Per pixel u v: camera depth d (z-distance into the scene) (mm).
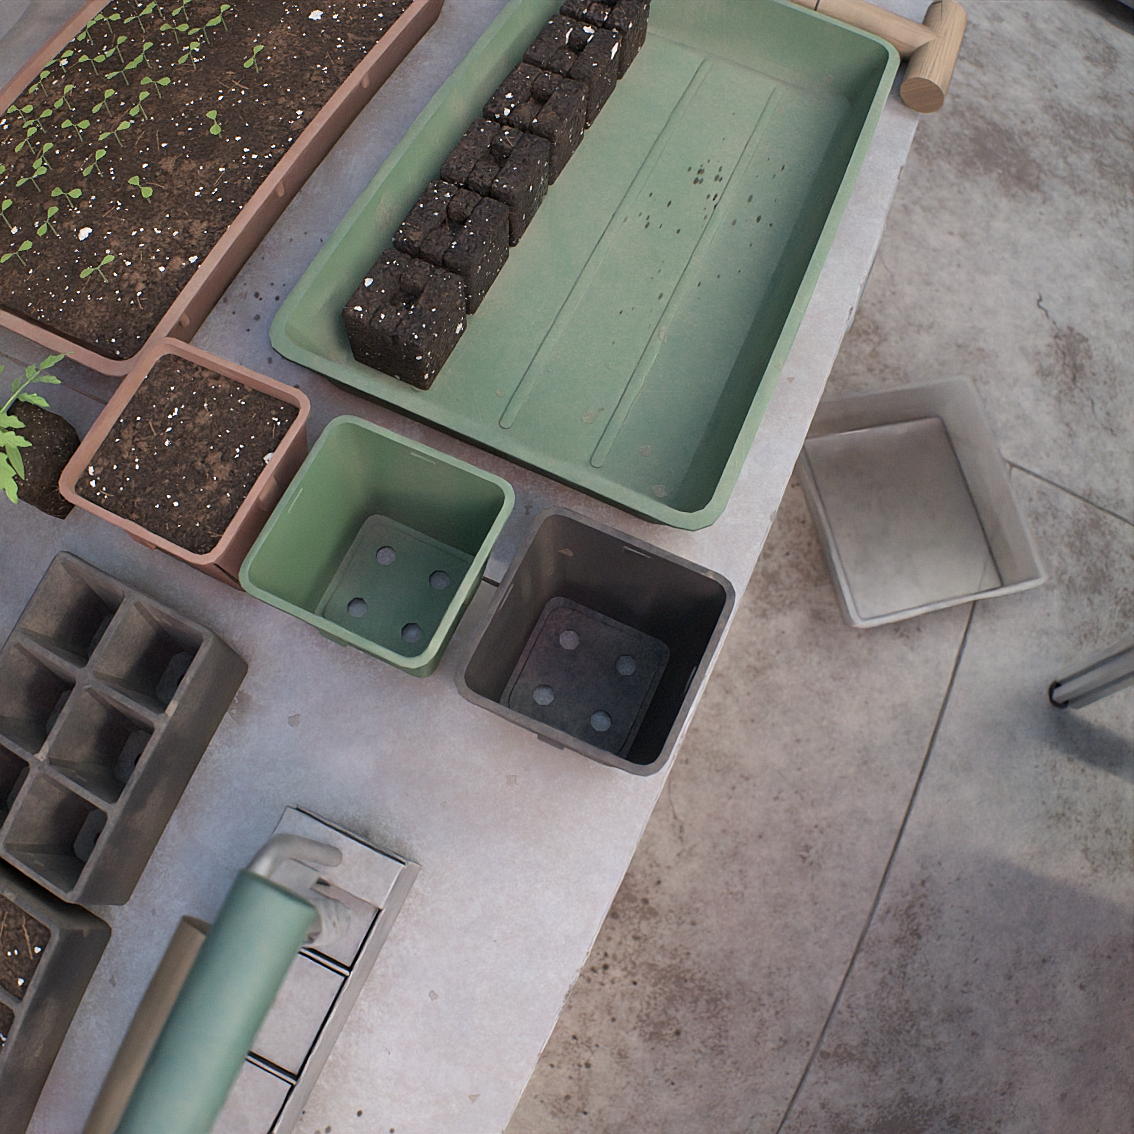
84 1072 393
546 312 541
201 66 554
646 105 602
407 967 422
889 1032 1203
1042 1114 1151
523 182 516
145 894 427
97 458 421
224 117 537
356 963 371
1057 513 1487
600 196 573
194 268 497
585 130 592
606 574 441
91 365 464
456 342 527
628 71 614
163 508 412
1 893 367
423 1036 411
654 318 543
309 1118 394
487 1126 397
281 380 525
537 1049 411
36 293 489
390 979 420
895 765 1337
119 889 409
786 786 1323
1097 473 1517
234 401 433
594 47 557
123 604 415
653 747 398
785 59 609
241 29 567
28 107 523
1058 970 1231
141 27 571
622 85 608
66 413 514
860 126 548
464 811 449
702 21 611
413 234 500
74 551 486
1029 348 1599
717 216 570
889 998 1220
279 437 427
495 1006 417
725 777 1325
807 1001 1218
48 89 549
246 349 531
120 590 418
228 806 444
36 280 492
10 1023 350
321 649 473
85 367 525
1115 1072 1169
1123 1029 1194
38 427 450
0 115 542
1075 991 1219
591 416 519
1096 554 1465
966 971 1233
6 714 417
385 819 446
